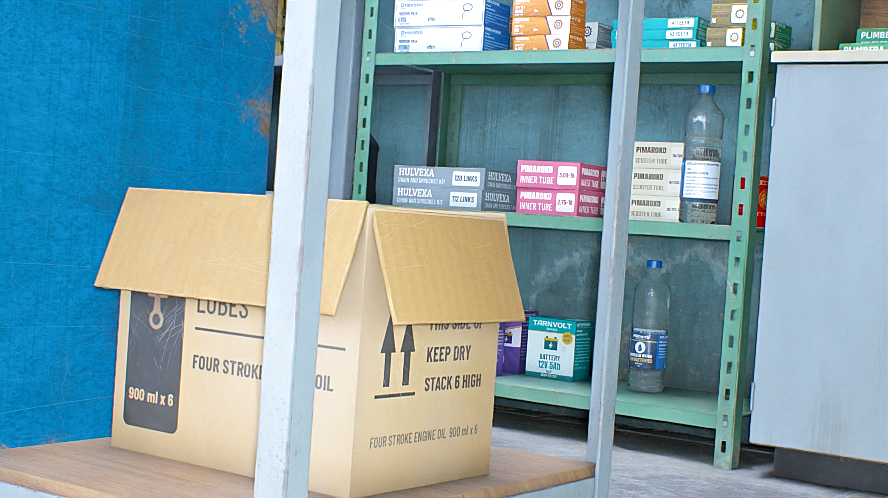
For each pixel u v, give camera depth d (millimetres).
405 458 1287
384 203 3526
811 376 2462
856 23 2824
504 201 3075
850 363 2424
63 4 1506
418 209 1459
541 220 2849
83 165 1544
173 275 1320
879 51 2400
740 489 2397
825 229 2454
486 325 1380
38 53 1483
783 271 2496
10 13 1450
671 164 2869
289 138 1063
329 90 1071
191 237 1327
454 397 1344
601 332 1521
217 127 1716
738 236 2601
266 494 1068
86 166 1548
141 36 1602
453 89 3406
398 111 3508
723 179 3010
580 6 2920
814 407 2458
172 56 1645
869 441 2402
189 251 1321
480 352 1375
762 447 2924
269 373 1069
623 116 1482
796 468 2534
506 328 3117
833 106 2451
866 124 2417
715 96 3025
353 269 1227
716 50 2640
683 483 2418
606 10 3181
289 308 1059
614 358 1503
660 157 2882
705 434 3020
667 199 2867
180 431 1352
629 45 1481
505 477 1389
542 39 2921
